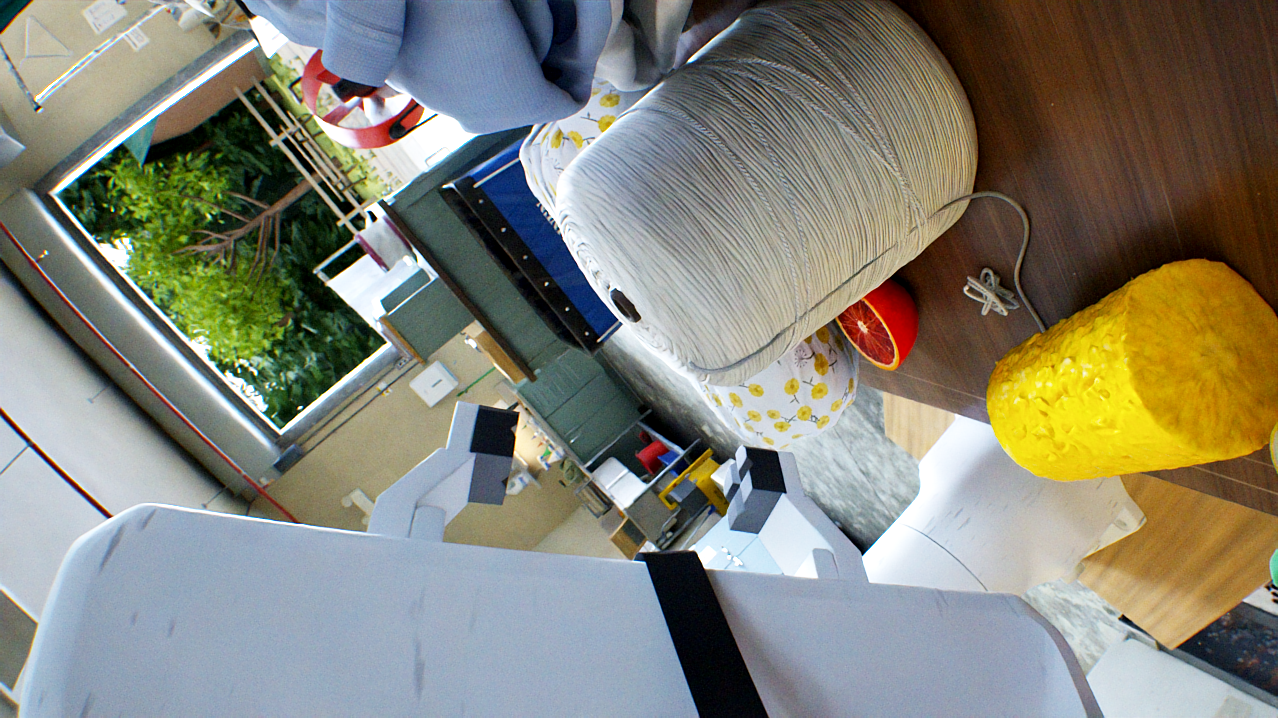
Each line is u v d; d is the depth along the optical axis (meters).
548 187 0.497
